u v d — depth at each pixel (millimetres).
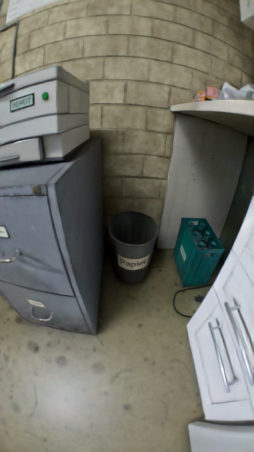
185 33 500
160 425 317
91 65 584
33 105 272
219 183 950
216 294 405
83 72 599
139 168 897
